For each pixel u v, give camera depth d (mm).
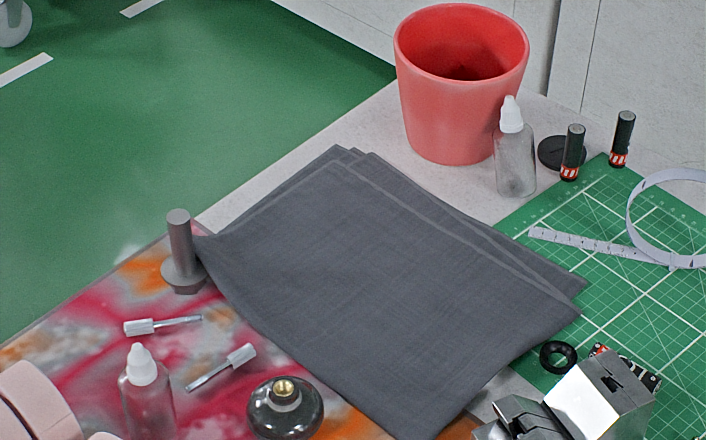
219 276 776
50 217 2303
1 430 627
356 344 752
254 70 2674
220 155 2446
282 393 694
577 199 862
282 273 801
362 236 829
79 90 2616
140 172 2405
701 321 771
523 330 755
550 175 886
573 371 682
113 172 2405
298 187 869
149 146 2468
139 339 762
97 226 2283
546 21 2124
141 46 2746
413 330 763
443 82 817
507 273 798
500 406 661
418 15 883
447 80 817
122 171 2407
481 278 795
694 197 868
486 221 848
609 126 2152
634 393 666
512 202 863
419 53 902
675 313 777
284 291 787
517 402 663
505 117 828
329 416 715
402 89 862
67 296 2143
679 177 757
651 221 844
